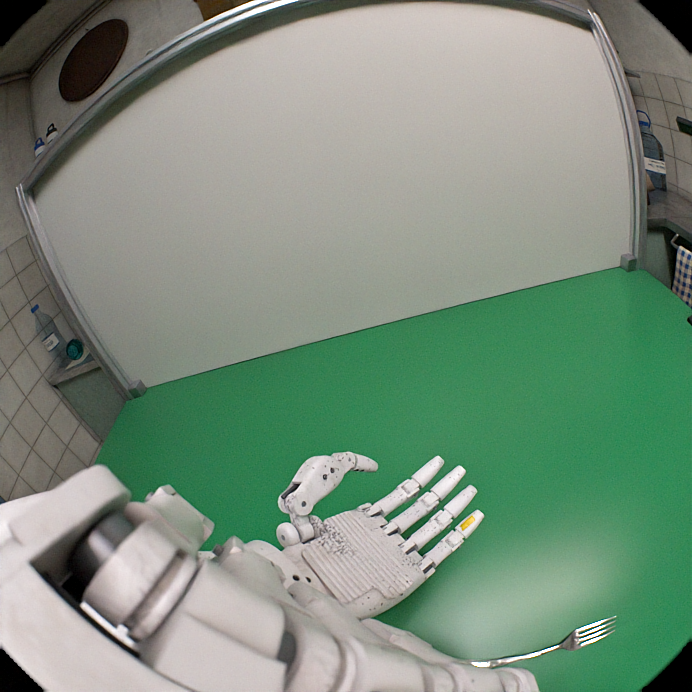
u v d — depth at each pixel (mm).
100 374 926
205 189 510
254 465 480
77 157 414
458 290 644
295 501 175
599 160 436
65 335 1091
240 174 499
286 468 460
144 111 393
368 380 565
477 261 604
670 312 402
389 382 545
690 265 430
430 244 586
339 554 162
